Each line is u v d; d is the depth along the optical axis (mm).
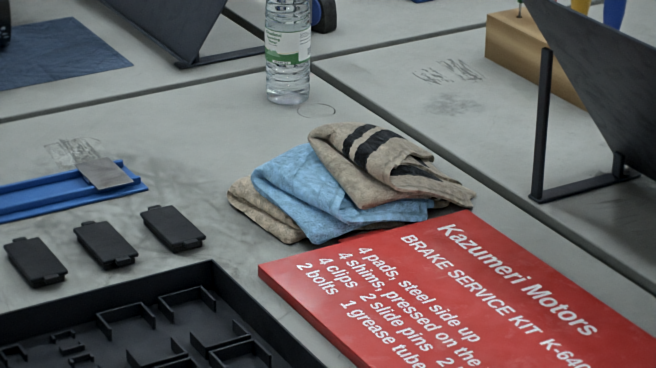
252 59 2314
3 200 1858
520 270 1687
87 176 1896
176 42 2301
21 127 2073
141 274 1703
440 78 2249
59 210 1843
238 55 2315
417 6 2545
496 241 1749
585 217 1840
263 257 1741
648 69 1629
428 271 1683
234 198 1852
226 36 2405
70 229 1800
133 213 1840
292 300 1634
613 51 1671
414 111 2135
